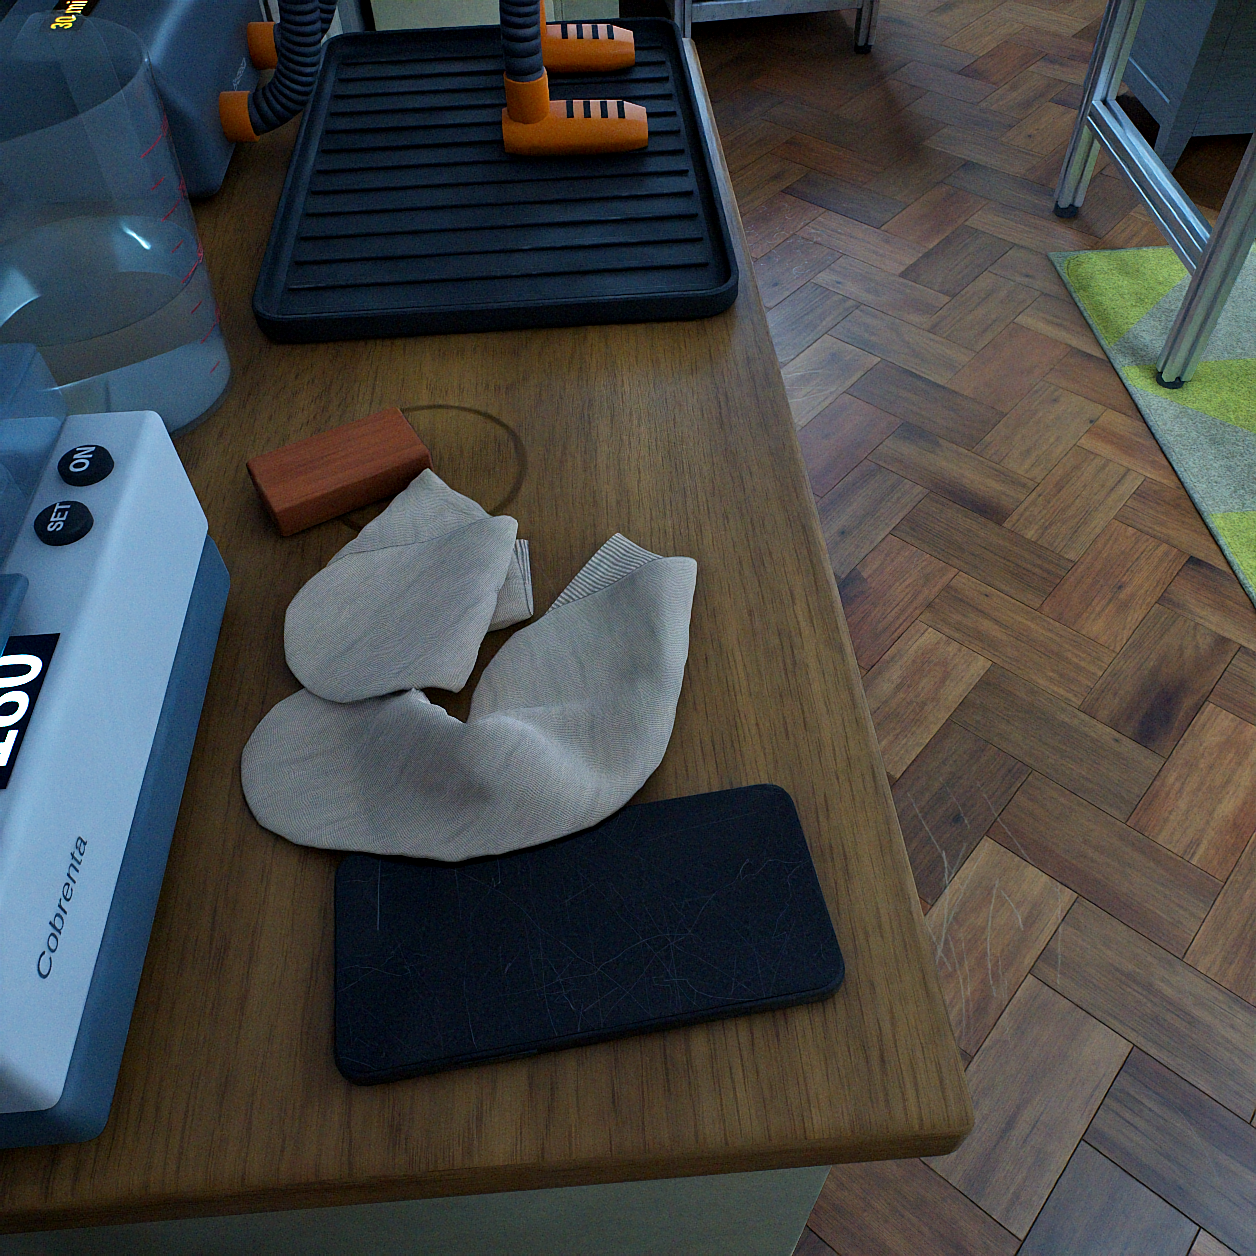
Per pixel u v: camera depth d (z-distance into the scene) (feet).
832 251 6.611
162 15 1.966
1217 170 7.139
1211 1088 3.425
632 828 1.143
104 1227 1.166
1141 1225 3.182
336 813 1.182
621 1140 0.974
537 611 1.382
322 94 2.314
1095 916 3.805
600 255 1.895
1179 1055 3.493
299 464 1.487
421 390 1.682
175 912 1.125
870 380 5.787
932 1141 0.989
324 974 1.079
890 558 4.941
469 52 2.438
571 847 1.130
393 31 2.446
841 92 8.001
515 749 1.125
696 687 1.298
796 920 1.072
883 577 4.867
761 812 1.152
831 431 5.524
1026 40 8.514
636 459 1.566
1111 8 5.951
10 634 0.978
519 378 1.696
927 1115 0.981
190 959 1.092
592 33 2.318
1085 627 4.653
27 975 0.847
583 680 1.289
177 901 1.133
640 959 1.050
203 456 1.592
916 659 4.561
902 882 1.129
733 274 1.777
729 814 1.151
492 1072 1.014
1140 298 6.182
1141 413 5.546
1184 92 6.684
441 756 1.125
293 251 1.927
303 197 2.047
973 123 7.640
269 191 2.094
